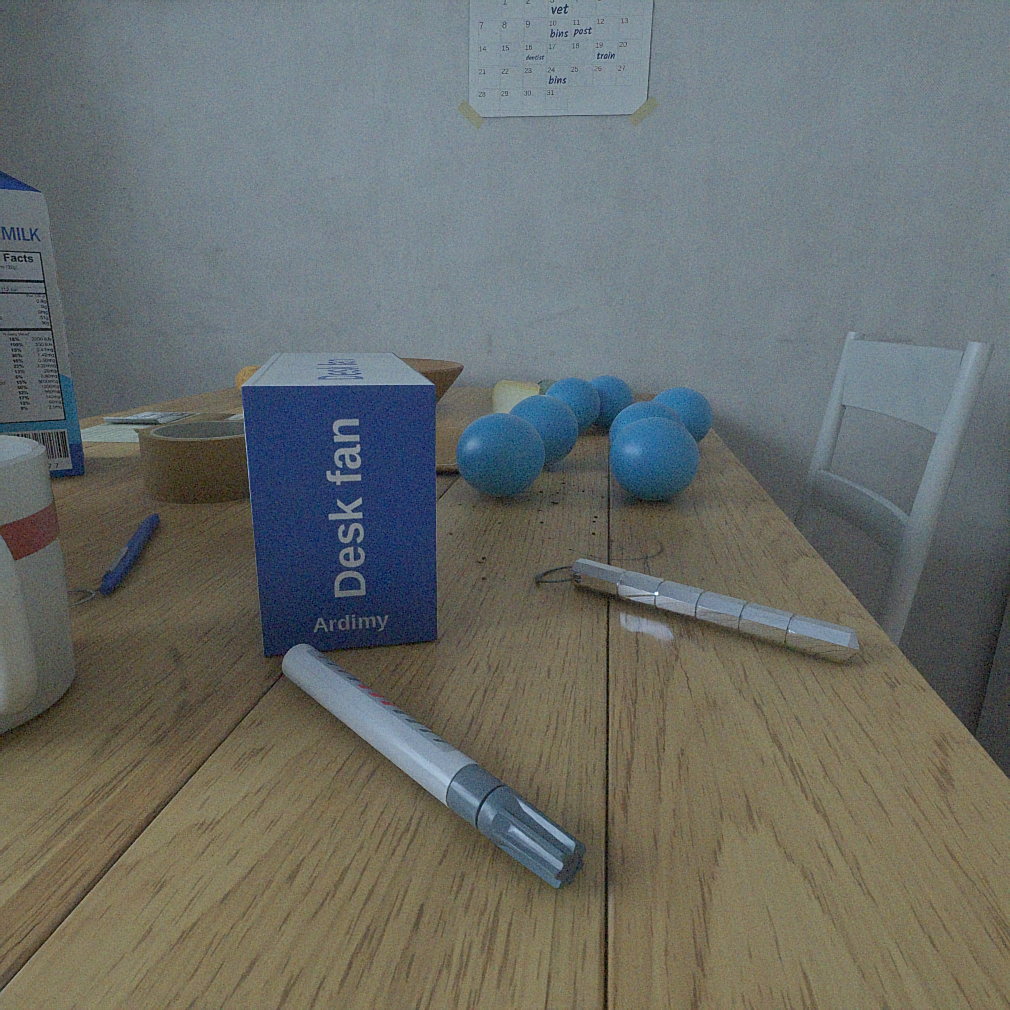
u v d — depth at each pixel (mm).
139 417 887
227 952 163
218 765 229
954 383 736
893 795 220
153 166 1299
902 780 227
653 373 1269
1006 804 217
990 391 1194
